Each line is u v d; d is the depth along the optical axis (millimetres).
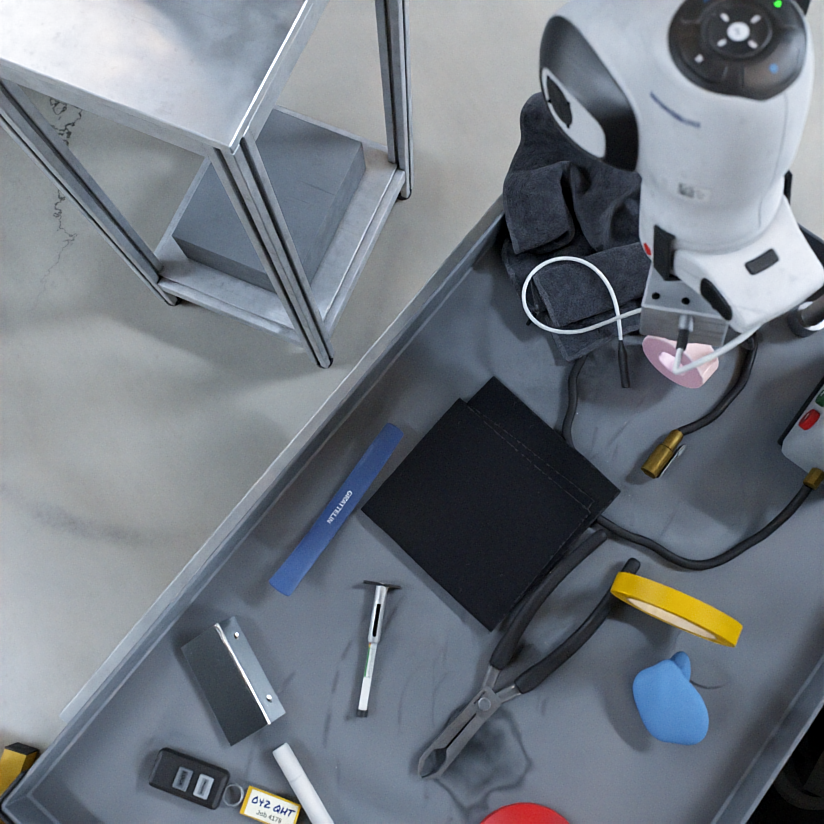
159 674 728
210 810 702
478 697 710
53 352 1707
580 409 777
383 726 715
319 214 1495
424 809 699
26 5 879
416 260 1739
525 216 773
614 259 765
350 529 755
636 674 721
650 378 783
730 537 747
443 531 748
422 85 1838
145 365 1696
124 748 715
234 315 1572
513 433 770
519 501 753
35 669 1559
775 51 396
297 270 1215
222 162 887
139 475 1643
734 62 397
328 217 1511
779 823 1163
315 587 744
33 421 1673
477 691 720
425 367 790
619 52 450
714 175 442
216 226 1494
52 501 1634
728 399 767
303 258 1476
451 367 790
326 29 1876
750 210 481
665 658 724
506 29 1867
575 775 703
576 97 476
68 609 1584
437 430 769
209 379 1687
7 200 1790
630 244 767
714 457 764
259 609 740
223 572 748
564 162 763
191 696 724
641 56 434
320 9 922
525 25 1869
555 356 790
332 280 1573
